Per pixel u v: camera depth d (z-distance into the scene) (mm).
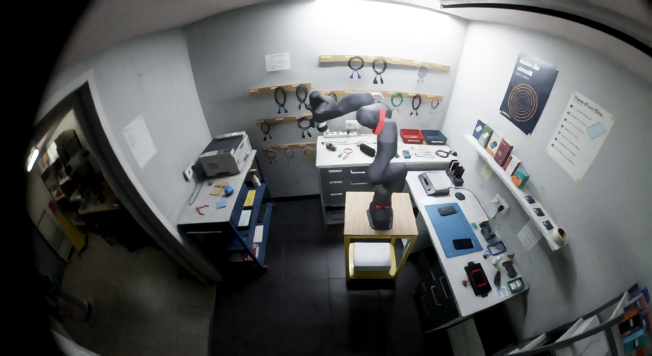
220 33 986
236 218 1295
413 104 1779
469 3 607
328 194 1857
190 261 1299
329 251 2049
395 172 1080
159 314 1178
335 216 2254
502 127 1237
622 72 282
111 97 377
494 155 1265
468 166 1720
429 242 1997
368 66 1509
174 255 1142
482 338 1435
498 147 1214
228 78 1293
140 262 1481
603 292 493
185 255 1225
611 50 249
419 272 1952
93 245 1252
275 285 1721
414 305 1707
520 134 1083
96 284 918
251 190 1960
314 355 1328
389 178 1080
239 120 1606
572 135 697
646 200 301
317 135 1922
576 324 549
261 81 1408
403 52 1449
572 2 177
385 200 1205
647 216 294
